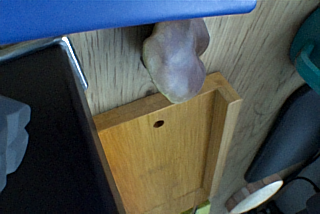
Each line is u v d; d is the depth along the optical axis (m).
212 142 0.259
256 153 0.389
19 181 0.093
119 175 0.246
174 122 0.219
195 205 0.396
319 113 0.348
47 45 0.137
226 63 0.219
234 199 0.491
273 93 0.284
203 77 0.163
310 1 0.205
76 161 0.096
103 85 0.185
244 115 0.293
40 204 0.087
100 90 0.187
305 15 0.214
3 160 0.057
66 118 0.108
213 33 0.190
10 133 0.057
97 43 0.160
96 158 0.097
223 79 0.215
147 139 0.222
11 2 0.058
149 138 0.222
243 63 0.227
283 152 0.399
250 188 0.477
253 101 0.279
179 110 0.211
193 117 0.225
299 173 0.596
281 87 0.282
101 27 0.069
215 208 0.513
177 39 0.138
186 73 0.144
